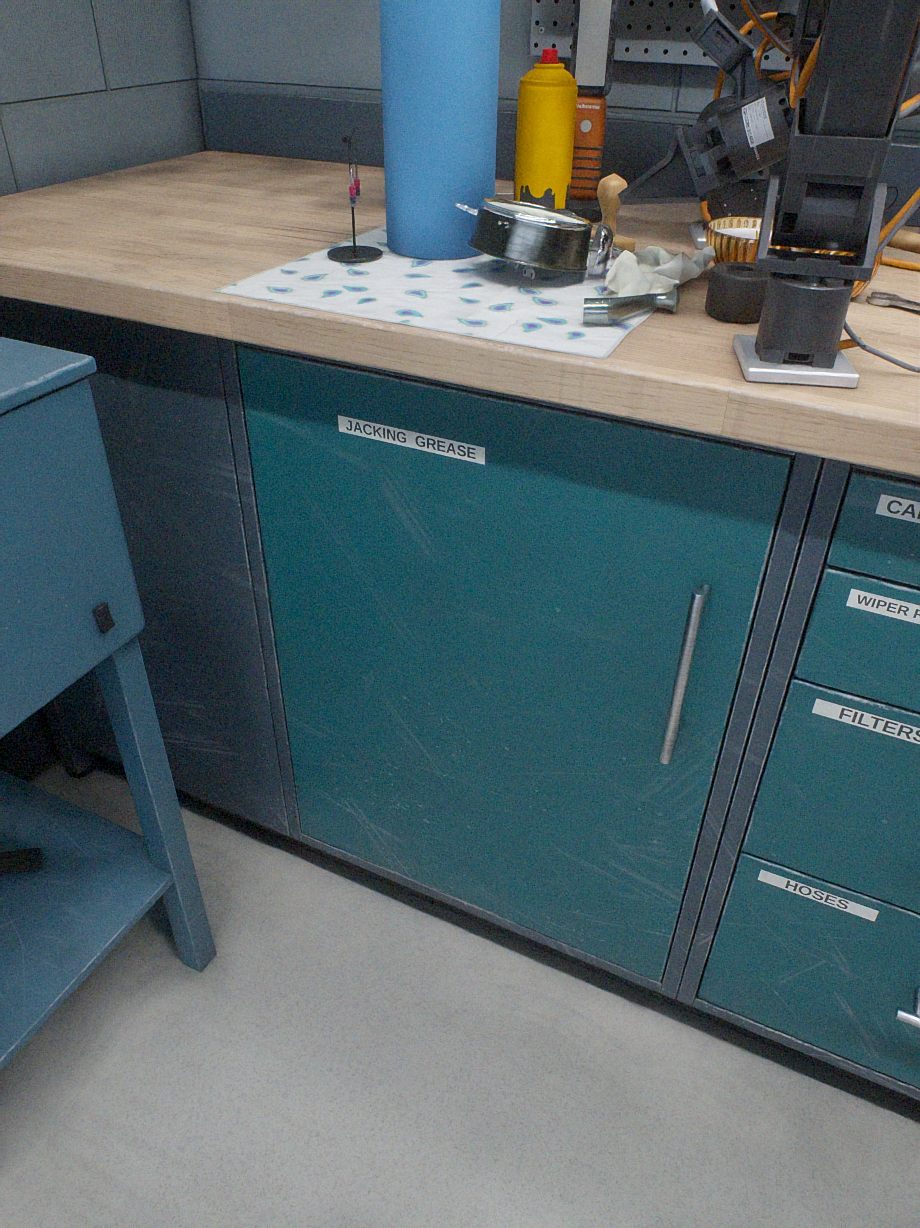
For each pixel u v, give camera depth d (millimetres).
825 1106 1118
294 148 1433
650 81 1178
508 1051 1173
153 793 1048
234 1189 1032
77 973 1019
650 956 1114
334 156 1410
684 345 736
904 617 735
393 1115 1104
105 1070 1143
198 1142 1074
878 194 625
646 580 829
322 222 1076
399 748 1118
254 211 1122
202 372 936
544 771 1023
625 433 761
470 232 926
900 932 914
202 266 911
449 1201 1026
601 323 776
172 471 1037
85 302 903
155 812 1064
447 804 1134
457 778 1098
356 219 1091
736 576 785
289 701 1168
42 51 1206
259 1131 1086
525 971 1269
